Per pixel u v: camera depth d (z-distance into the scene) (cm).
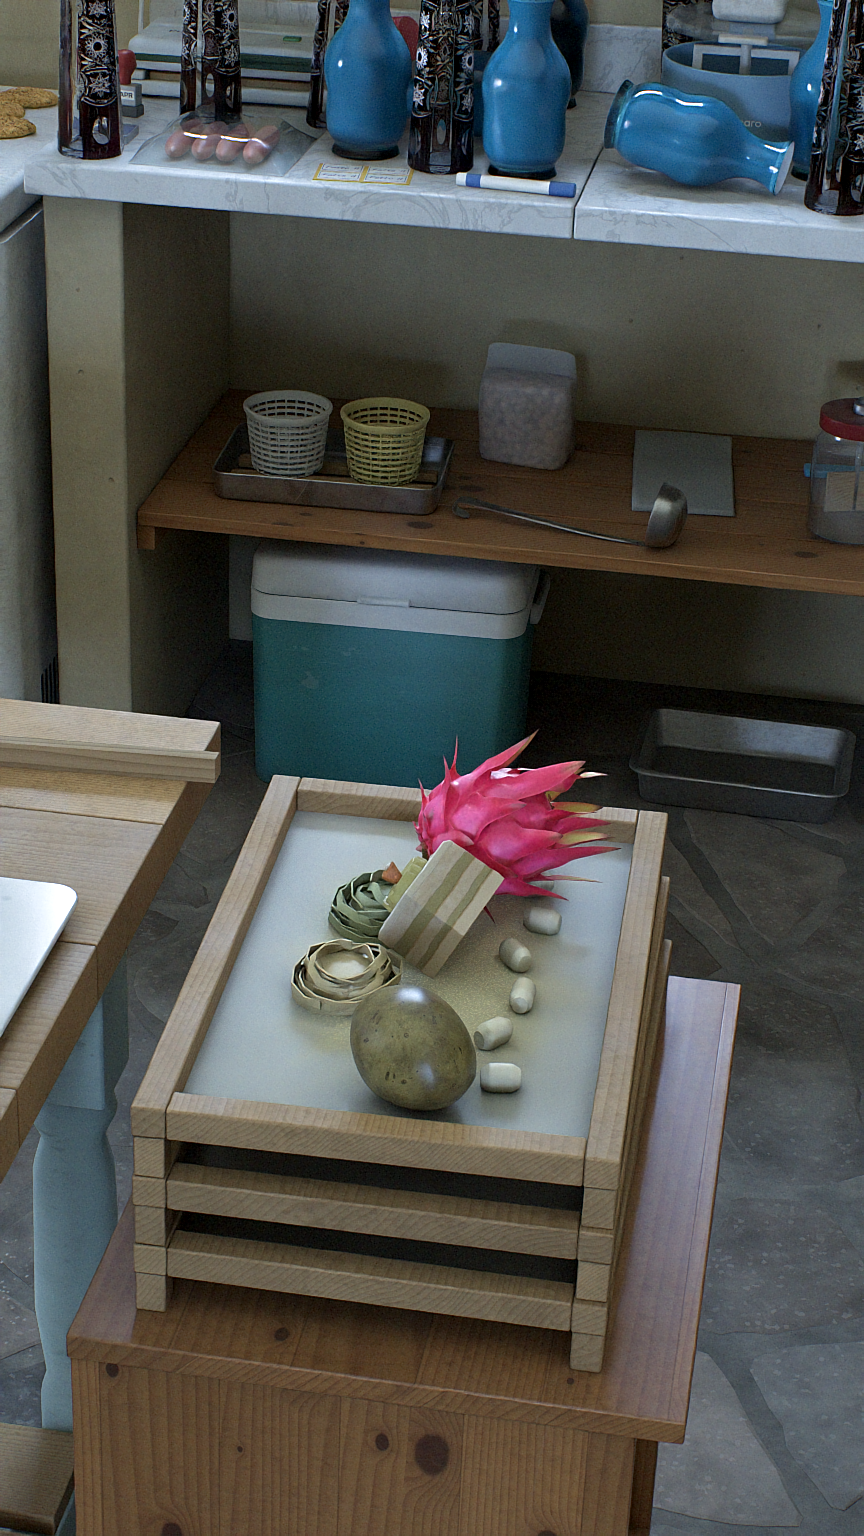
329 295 381.1
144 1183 163.9
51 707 204.4
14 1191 281.9
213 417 375.6
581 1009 176.4
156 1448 170.2
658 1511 242.7
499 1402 162.7
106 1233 213.3
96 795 191.9
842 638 391.6
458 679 354.4
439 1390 163.1
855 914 340.4
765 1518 242.1
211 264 370.0
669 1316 170.0
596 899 189.5
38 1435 219.9
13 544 337.7
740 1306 269.1
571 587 395.1
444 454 360.7
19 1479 215.2
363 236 376.3
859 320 369.8
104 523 340.9
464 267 375.8
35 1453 218.0
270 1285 165.8
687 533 343.2
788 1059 309.8
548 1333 168.1
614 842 197.1
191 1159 168.7
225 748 375.7
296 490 345.3
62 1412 220.3
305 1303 169.8
